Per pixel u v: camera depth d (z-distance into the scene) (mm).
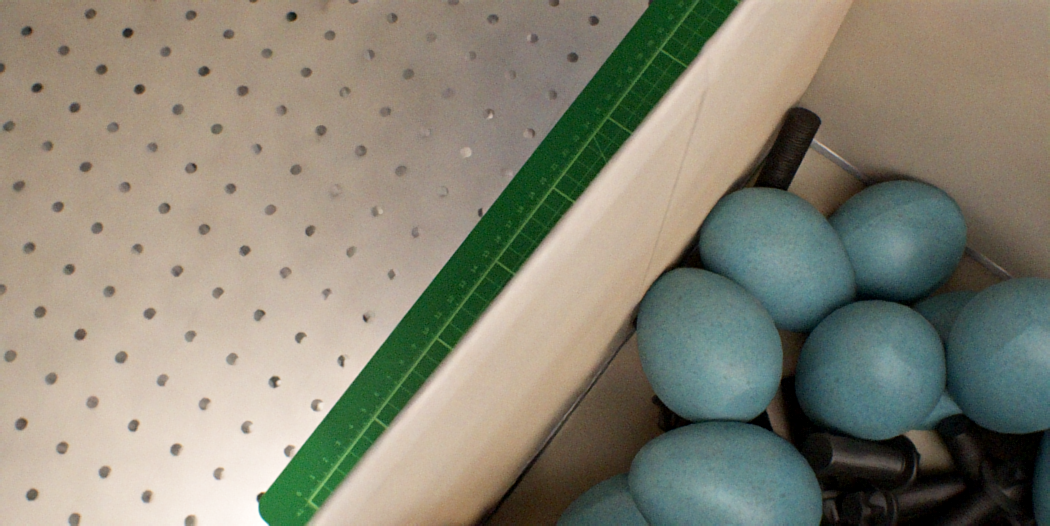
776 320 475
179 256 549
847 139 534
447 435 266
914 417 439
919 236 483
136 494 515
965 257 542
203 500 514
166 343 536
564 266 252
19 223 554
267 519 509
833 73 495
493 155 566
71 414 526
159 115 572
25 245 552
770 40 305
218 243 551
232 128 570
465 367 232
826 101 518
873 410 435
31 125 570
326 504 218
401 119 572
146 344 536
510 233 551
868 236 489
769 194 473
